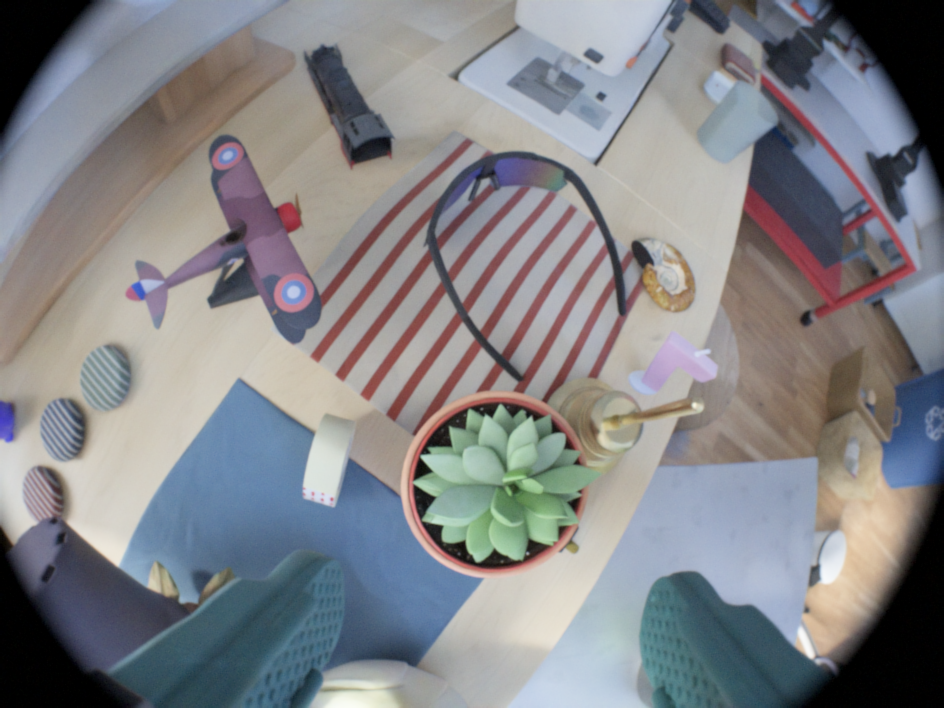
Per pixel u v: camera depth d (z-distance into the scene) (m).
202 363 0.289
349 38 0.403
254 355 0.299
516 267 0.358
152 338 0.284
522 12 0.325
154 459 0.261
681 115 0.476
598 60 0.316
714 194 0.443
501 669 0.268
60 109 0.206
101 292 0.282
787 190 1.158
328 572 0.089
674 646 0.071
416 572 0.280
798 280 1.492
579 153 0.415
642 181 0.419
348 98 0.329
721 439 1.200
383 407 0.307
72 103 0.209
